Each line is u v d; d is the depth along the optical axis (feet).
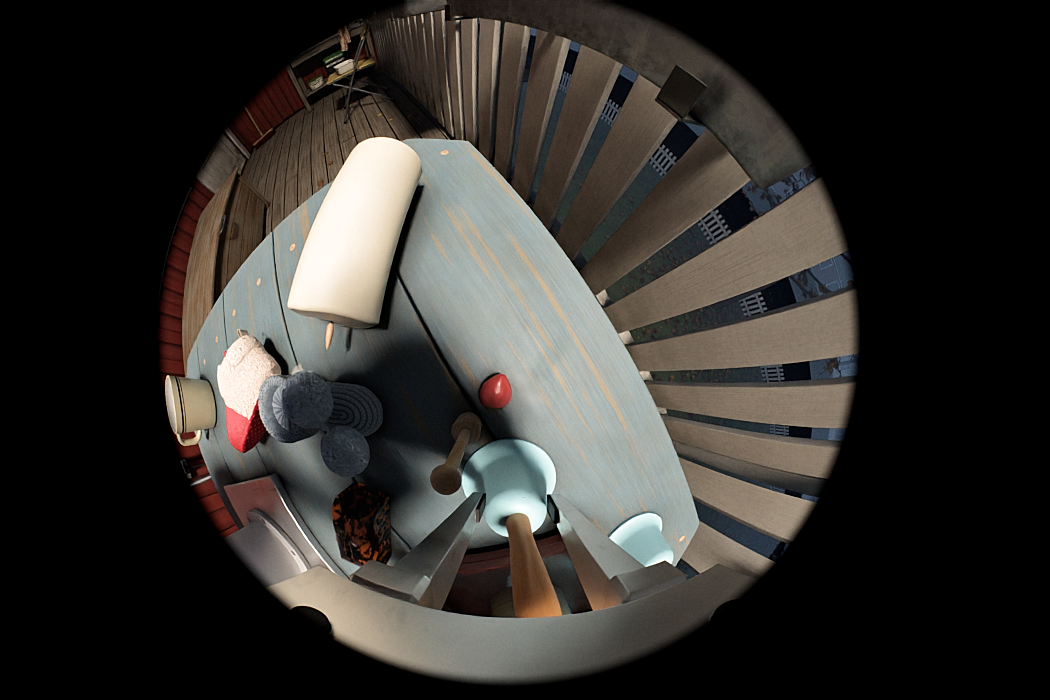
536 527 0.387
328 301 0.384
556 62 0.851
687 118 0.263
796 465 0.541
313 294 0.369
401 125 3.485
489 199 0.694
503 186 0.706
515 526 0.341
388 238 0.499
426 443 0.580
